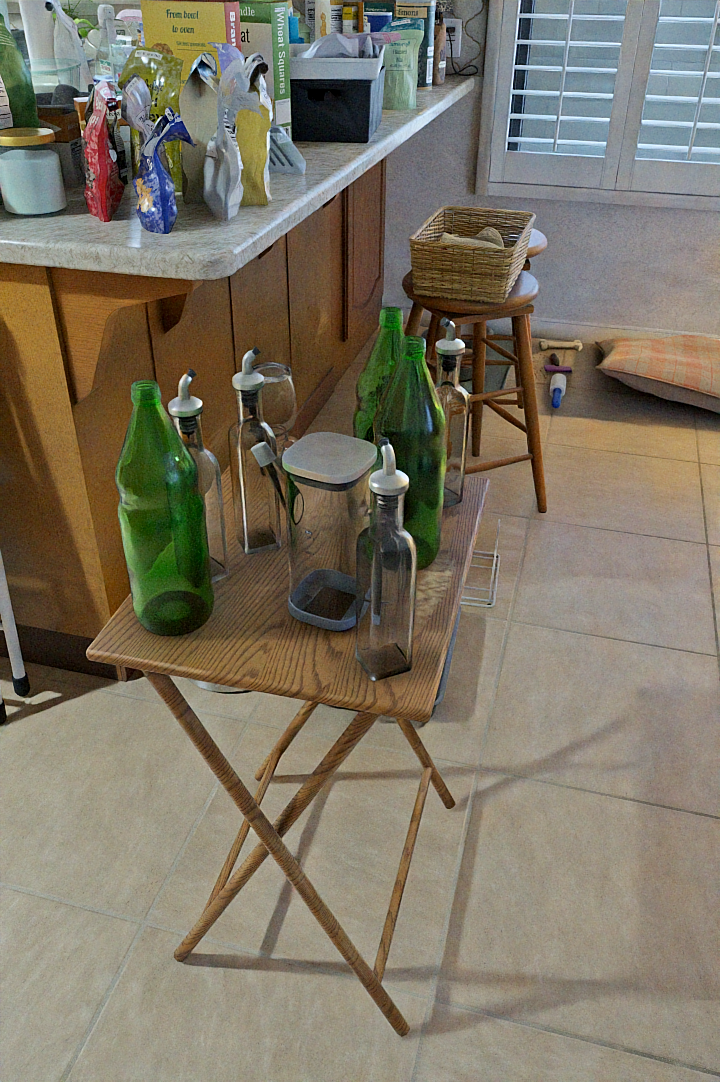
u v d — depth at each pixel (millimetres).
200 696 1821
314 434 925
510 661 1918
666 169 3054
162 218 1341
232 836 1534
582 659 1925
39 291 1402
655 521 2393
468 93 3122
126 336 1651
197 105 1432
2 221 1407
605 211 3211
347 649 938
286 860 1091
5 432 1576
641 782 1641
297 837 1533
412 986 1314
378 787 1626
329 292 2874
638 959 1352
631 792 1621
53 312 1416
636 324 3398
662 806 1595
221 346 2089
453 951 1360
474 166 3246
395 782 1637
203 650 934
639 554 2262
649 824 1562
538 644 1965
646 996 1303
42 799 1597
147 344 1735
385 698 877
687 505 2464
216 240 1323
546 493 2512
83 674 1873
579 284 3374
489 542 2302
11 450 1595
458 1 2973
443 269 2004
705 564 2227
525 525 2372
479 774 1654
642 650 1951
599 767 1670
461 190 3303
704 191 3060
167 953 1354
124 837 1530
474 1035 1255
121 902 1426
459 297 2035
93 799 1598
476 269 1980
